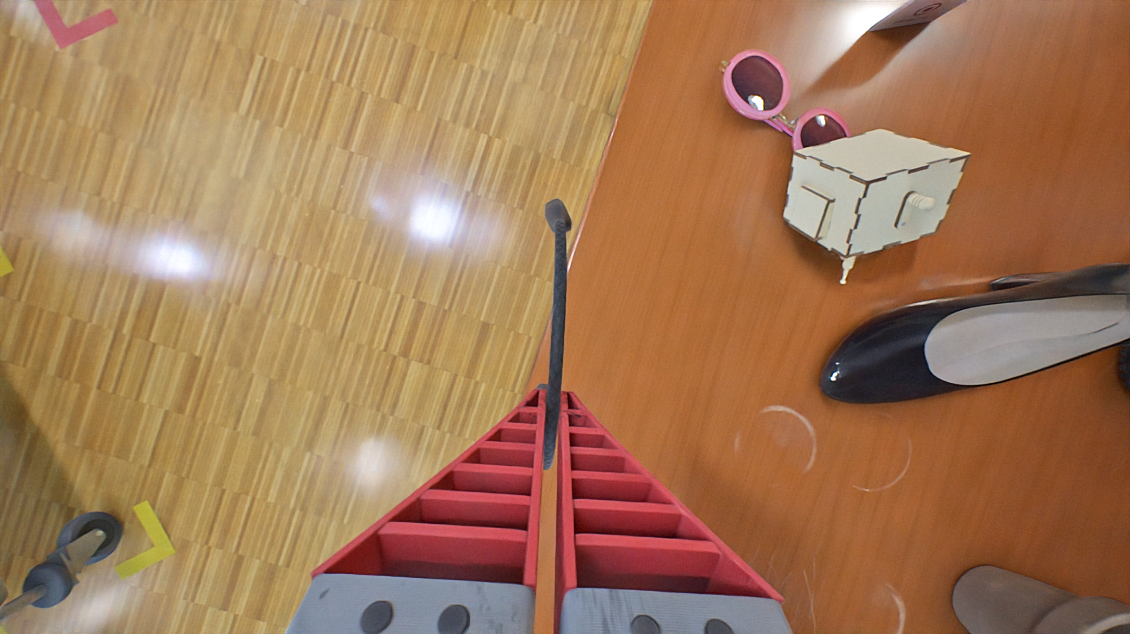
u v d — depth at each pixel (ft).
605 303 1.220
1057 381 1.298
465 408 3.666
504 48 3.583
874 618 1.293
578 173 3.649
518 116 3.608
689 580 0.260
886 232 1.008
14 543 3.516
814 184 1.068
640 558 0.251
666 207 1.220
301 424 3.601
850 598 1.287
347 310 3.589
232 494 3.592
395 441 3.646
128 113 3.451
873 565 1.287
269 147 3.515
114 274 3.486
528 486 0.305
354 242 3.574
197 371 3.544
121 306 3.497
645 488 0.305
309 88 3.515
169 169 3.481
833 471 1.271
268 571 3.628
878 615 1.294
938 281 1.268
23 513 3.512
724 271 1.235
